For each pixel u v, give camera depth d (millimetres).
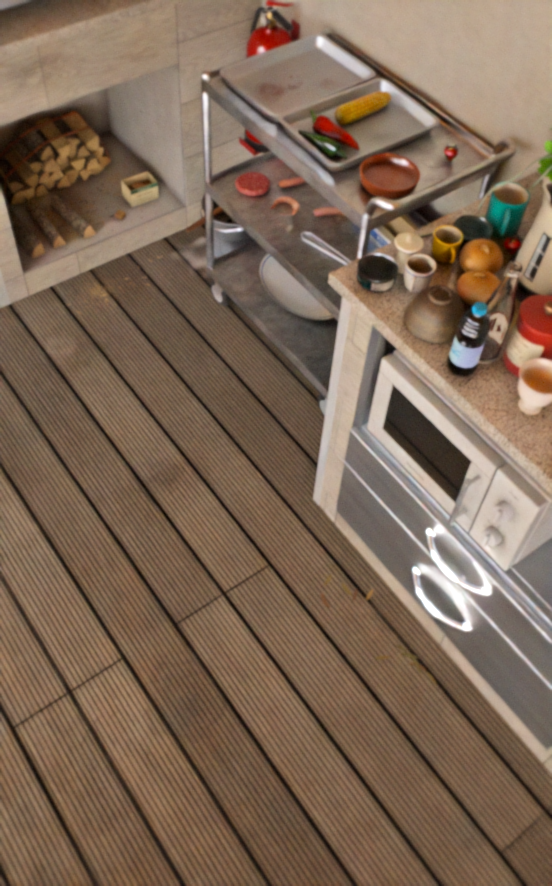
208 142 2471
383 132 2228
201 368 2810
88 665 2191
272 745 2092
